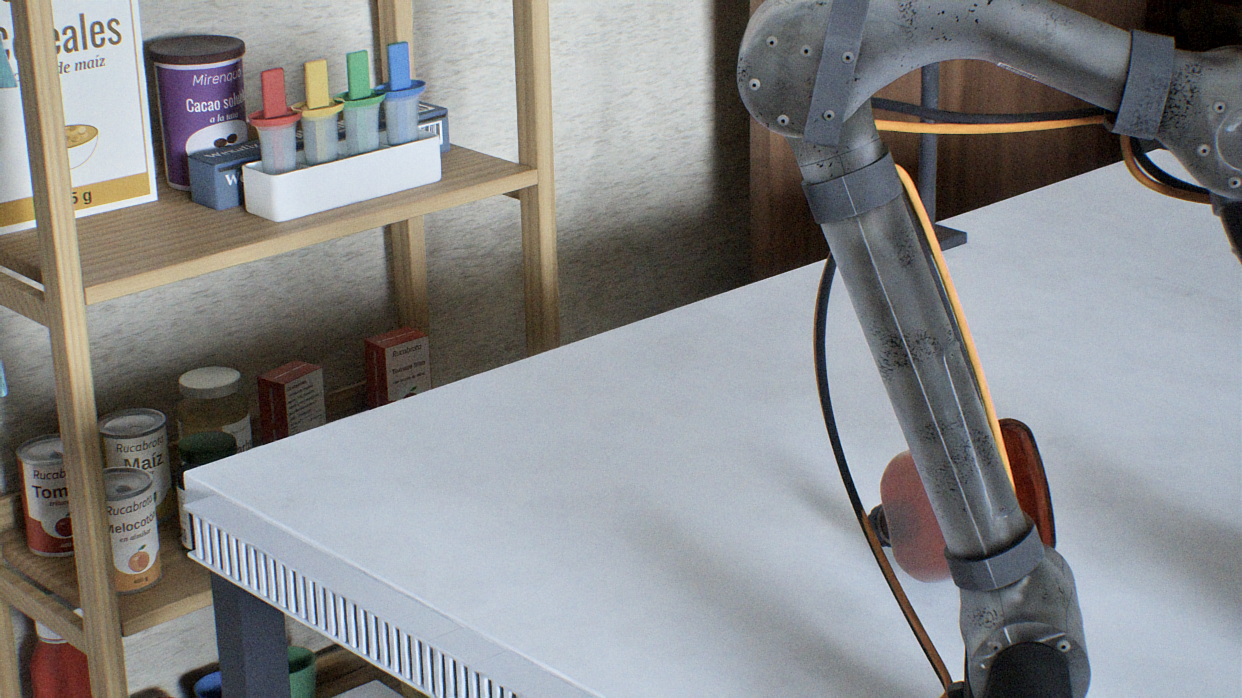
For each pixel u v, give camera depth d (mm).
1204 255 2234
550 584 1589
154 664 2663
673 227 3071
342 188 2335
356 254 2715
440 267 2809
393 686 2799
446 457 1804
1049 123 1194
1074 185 2468
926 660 1474
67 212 2083
